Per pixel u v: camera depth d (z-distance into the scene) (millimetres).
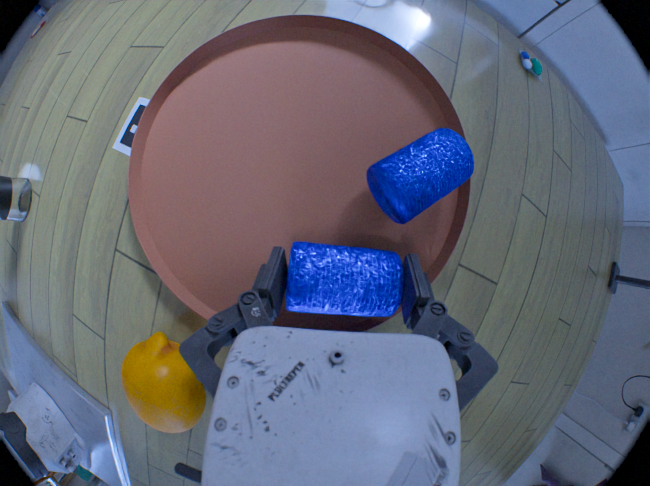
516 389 225
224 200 180
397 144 188
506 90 196
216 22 165
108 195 170
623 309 374
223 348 189
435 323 107
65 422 153
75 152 161
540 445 469
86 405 164
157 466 191
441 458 51
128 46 156
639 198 277
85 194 167
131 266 177
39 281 163
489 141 197
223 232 181
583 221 220
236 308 124
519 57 195
